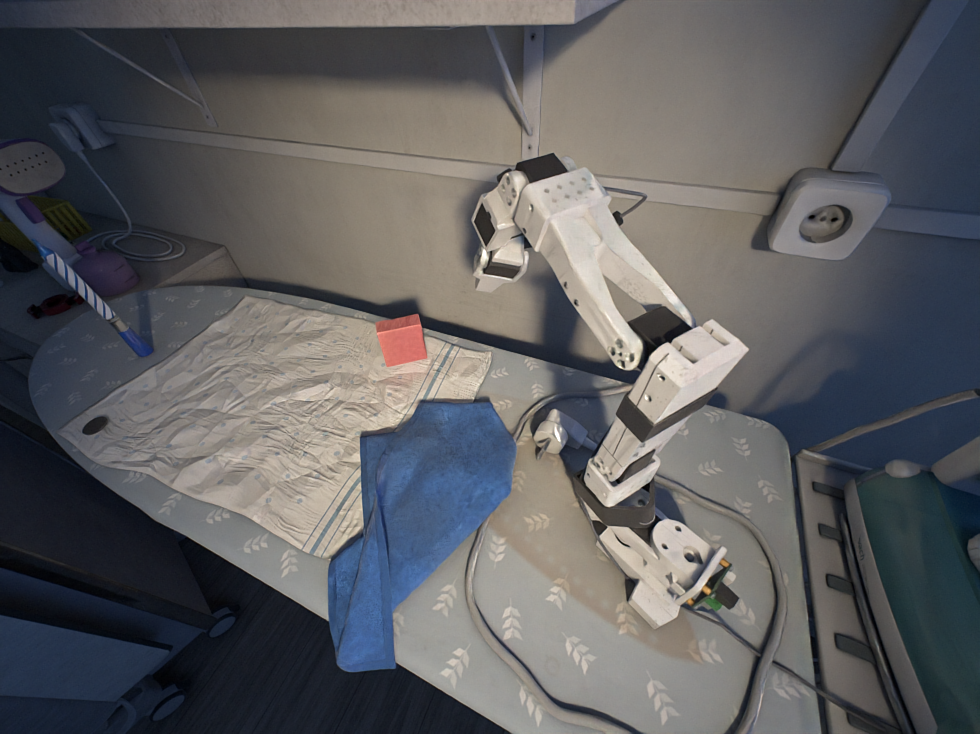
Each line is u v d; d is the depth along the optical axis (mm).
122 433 502
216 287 730
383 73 502
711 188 431
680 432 462
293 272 895
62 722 727
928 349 464
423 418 481
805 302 483
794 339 521
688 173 439
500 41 427
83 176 983
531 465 442
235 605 1140
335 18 256
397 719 974
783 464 428
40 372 592
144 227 1015
